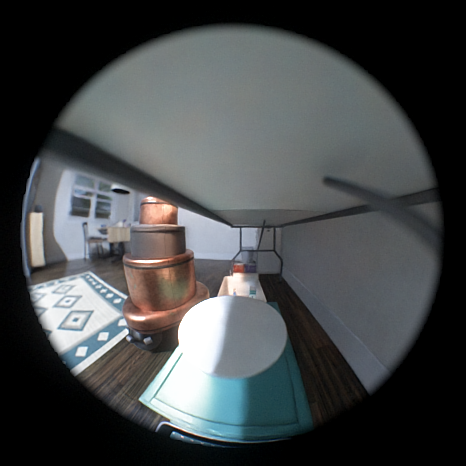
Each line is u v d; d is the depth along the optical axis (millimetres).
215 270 1603
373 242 211
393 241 124
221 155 109
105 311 361
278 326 198
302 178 149
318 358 216
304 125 54
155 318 292
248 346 151
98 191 1526
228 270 1611
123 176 84
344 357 151
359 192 62
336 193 177
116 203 2180
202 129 68
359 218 280
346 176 106
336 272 414
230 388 94
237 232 2251
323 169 110
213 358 122
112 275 912
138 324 246
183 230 505
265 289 994
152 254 365
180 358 159
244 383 106
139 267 307
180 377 105
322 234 565
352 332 193
